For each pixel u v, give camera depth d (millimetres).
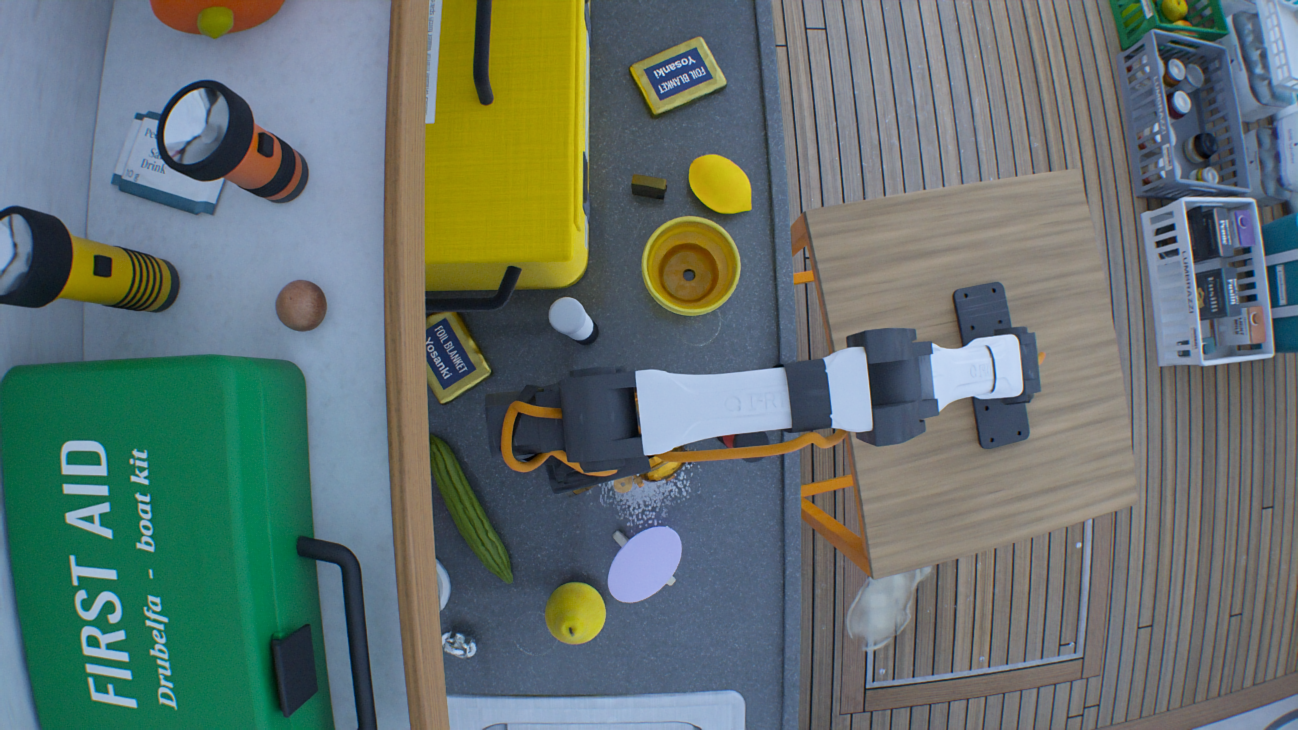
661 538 949
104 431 393
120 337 497
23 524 395
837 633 1903
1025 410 1005
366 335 490
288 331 492
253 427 410
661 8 1017
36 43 421
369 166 492
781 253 992
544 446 736
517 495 1015
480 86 728
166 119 377
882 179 1915
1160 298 1839
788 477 987
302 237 493
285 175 458
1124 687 1865
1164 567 1867
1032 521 1012
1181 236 1700
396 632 487
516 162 756
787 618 984
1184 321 1734
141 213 498
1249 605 1849
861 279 1026
